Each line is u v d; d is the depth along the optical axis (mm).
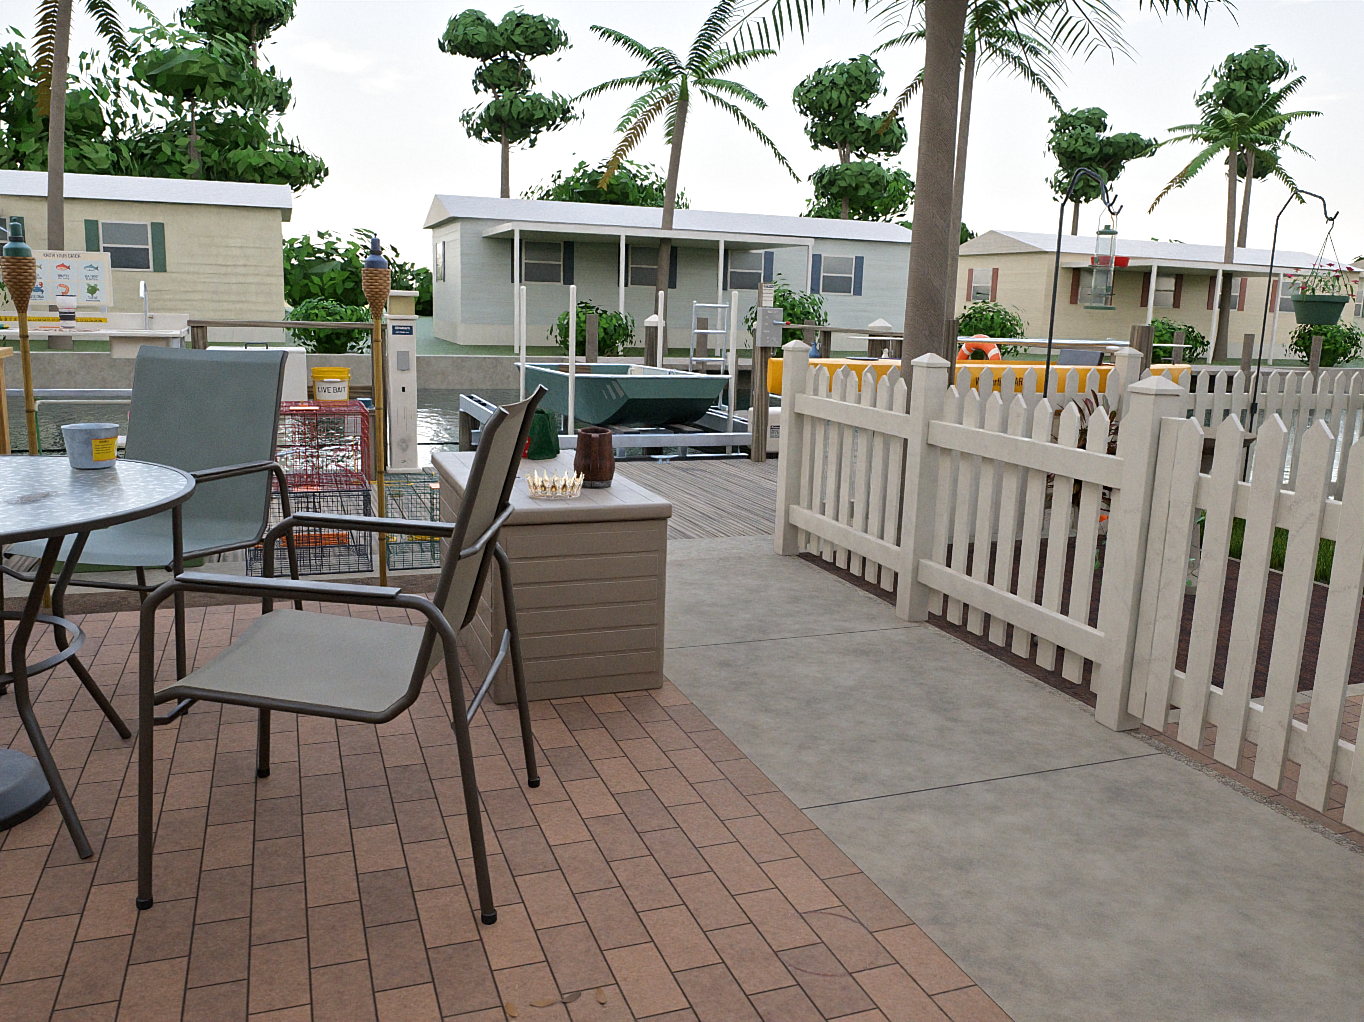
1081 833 2426
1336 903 2154
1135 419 2911
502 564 2459
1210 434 4724
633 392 8221
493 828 2369
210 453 3421
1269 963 1946
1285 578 2495
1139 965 1933
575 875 2186
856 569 4514
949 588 3814
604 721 2995
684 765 2726
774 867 2242
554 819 2420
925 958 1939
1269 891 2195
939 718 3092
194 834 2294
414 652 2340
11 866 2136
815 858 2284
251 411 3406
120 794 2462
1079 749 2899
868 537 4344
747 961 1916
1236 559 5261
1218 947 1994
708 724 2997
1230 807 2574
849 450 4530
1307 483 2430
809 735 2942
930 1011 1791
